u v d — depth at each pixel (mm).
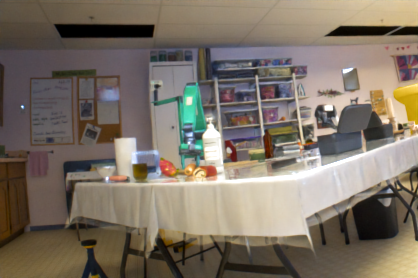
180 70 4753
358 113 2083
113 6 3366
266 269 1332
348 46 6697
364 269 2037
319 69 6246
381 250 2344
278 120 5596
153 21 3960
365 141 3109
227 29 4703
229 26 4602
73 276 1996
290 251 2595
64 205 3685
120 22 3795
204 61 5035
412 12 5375
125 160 1838
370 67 6803
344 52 6613
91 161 4000
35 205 3480
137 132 4493
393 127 3490
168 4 3595
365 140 3334
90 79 4349
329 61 6396
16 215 2967
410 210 2476
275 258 2456
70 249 2695
